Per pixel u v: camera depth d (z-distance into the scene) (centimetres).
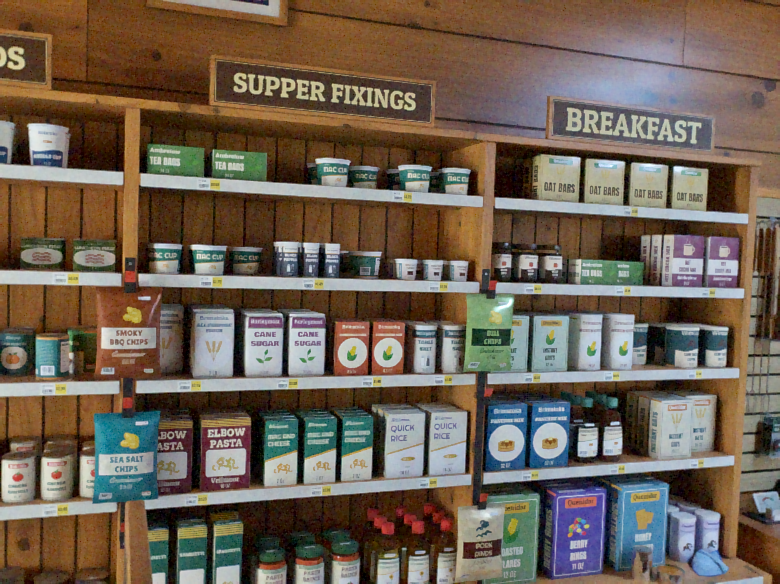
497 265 225.9
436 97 245.2
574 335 239.7
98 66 210.9
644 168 241.2
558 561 238.3
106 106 186.8
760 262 283.2
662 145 239.7
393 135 215.6
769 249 279.7
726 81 283.8
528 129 257.1
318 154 232.4
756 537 273.7
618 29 266.7
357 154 236.6
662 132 239.5
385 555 218.7
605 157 244.7
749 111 288.3
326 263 208.4
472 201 219.3
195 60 219.5
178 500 196.1
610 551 249.5
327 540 224.4
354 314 239.2
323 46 231.8
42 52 179.1
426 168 216.6
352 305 238.9
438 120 245.9
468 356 217.0
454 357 222.1
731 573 247.9
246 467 203.5
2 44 176.2
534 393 251.1
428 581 233.5
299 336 206.4
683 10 275.5
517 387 260.5
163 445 195.8
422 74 243.1
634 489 246.2
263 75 196.7
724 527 261.7
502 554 231.2
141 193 215.8
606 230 268.9
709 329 255.1
